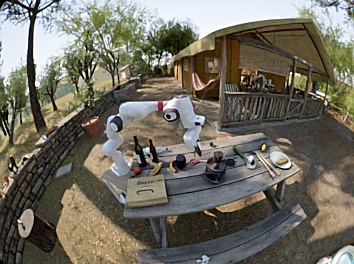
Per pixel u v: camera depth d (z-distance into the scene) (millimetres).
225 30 1532
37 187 1099
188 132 710
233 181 867
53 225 816
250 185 810
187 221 1235
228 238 708
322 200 916
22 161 894
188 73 6177
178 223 1220
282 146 2238
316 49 2026
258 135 1381
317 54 2235
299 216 656
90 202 1356
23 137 3421
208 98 5414
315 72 3269
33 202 879
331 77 2444
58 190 1395
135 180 817
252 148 1181
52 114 6204
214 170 794
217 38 2074
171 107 656
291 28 2043
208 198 768
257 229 713
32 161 1124
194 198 777
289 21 1322
